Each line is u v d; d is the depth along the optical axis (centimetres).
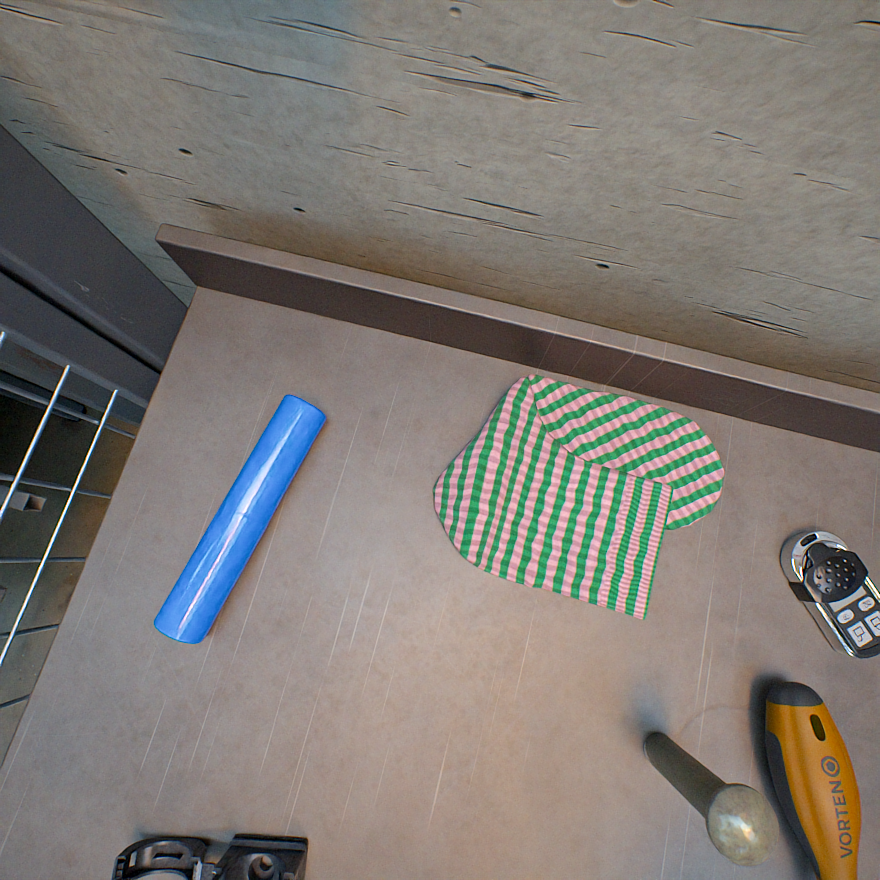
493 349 30.2
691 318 31.1
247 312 32.2
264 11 19.0
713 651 27.5
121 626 27.8
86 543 118.8
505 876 25.1
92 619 27.9
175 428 30.4
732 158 19.9
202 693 27.0
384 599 28.2
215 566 26.1
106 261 30.8
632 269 28.1
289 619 27.9
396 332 31.5
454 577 28.4
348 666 27.4
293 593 28.2
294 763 26.3
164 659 27.4
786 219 22.0
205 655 27.5
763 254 24.4
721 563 28.6
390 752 26.4
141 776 26.1
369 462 29.9
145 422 30.5
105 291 31.3
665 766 23.6
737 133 18.8
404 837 25.5
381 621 27.9
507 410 28.5
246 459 30.0
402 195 27.2
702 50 16.4
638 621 27.9
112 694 27.0
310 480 29.7
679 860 25.3
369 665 27.4
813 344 30.4
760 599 28.1
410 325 30.0
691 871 25.2
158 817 25.7
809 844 23.4
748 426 30.4
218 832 25.5
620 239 26.0
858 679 27.2
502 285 33.2
